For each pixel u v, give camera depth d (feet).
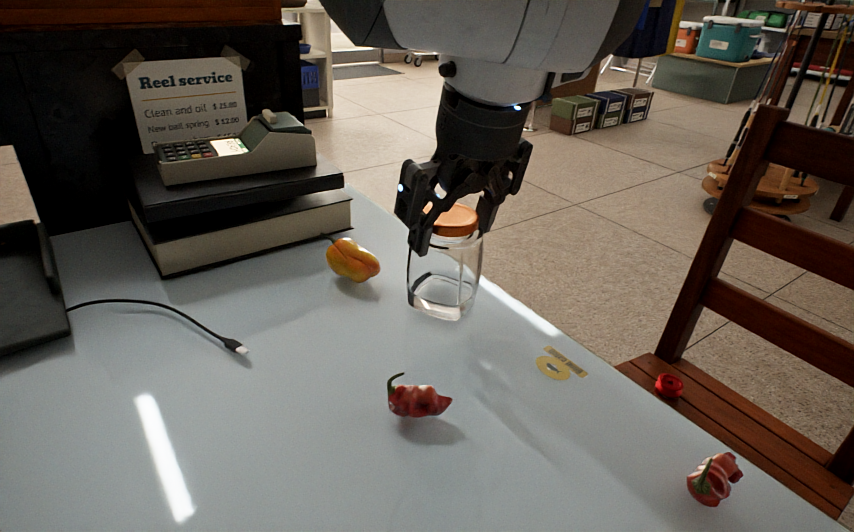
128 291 1.881
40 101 2.053
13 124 2.011
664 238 8.095
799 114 15.756
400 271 2.090
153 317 1.759
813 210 9.347
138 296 1.858
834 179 2.429
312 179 2.120
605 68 21.141
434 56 21.004
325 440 1.352
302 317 1.798
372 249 2.233
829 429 4.839
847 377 2.508
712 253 2.914
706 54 16.556
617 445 1.384
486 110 1.304
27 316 1.636
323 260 2.135
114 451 1.292
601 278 6.973
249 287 1.941
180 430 1.357
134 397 1.448
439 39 0.903
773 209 8.183
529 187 9.651
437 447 1.350
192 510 1.168
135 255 2.098
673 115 14.907
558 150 11.632
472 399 1.503
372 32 0.895
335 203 2.226
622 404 1.514
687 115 14.985
